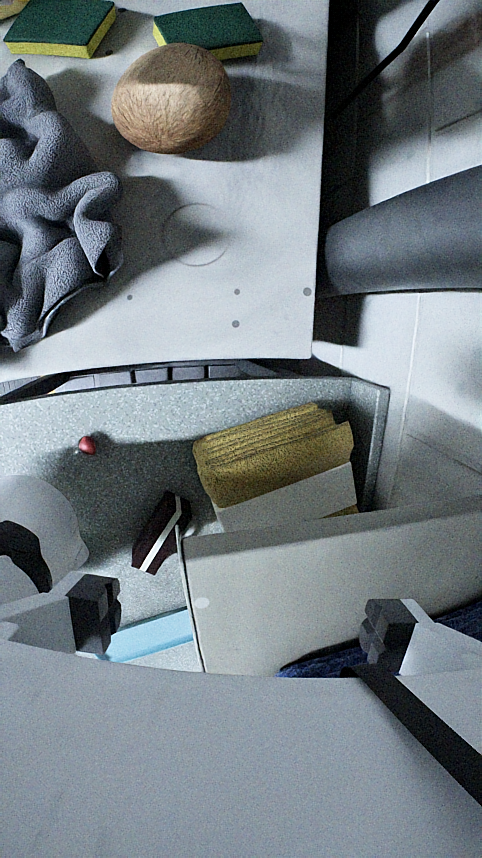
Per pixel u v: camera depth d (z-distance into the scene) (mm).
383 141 337
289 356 401
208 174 266
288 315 375
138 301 315
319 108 248
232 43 161
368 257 293
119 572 552
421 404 417
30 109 139
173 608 627
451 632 86
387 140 330
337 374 616
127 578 563
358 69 313
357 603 200
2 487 330
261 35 161
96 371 965
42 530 327
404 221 224
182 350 357
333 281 389
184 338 351
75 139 176
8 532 278
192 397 462
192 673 51
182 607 627
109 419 435
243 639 184
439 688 52
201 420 482
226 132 244
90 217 209
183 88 148
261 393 491
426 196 196
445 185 179
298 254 341
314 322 671
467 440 354
